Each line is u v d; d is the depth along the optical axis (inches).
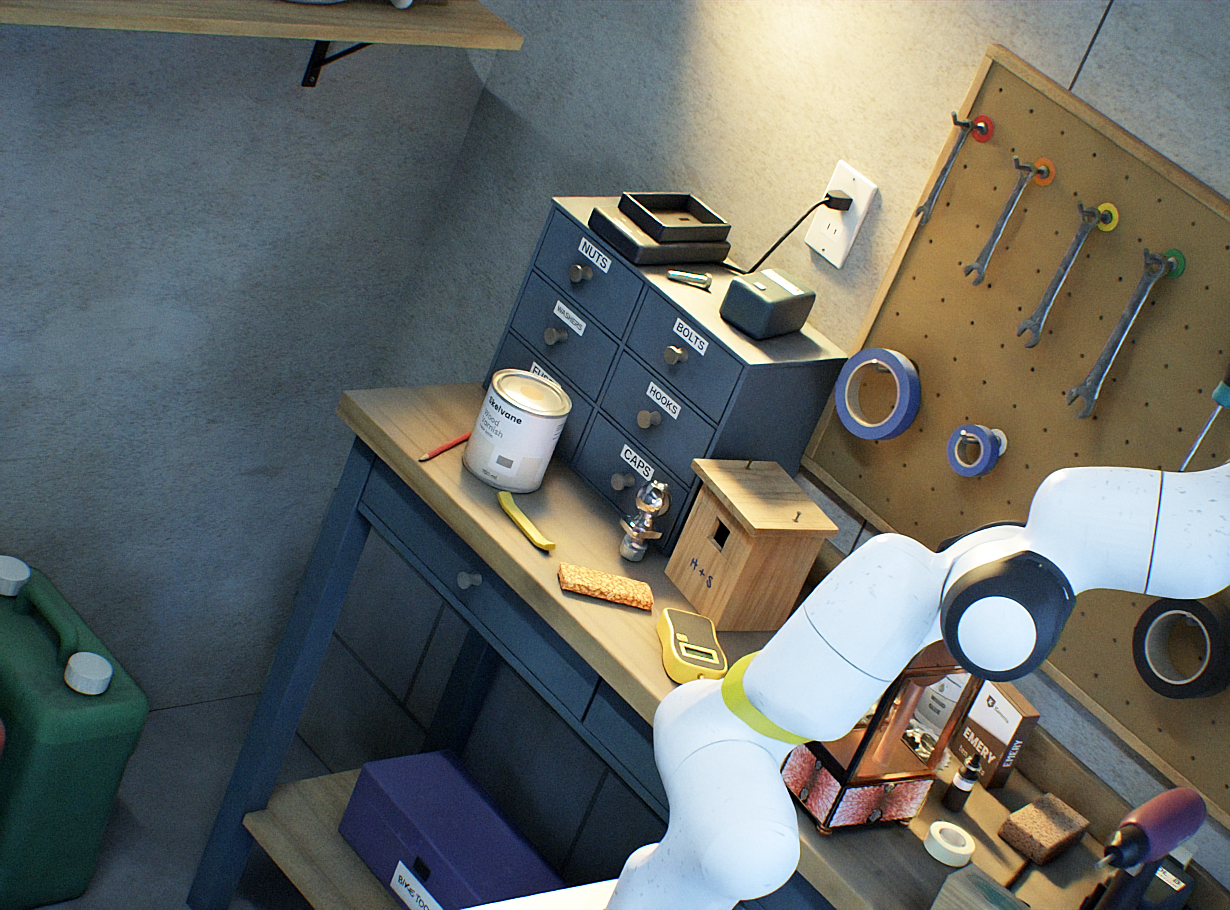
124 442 150.08
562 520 132.80
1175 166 119.73
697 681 102.10
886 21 131.45
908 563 94.86
